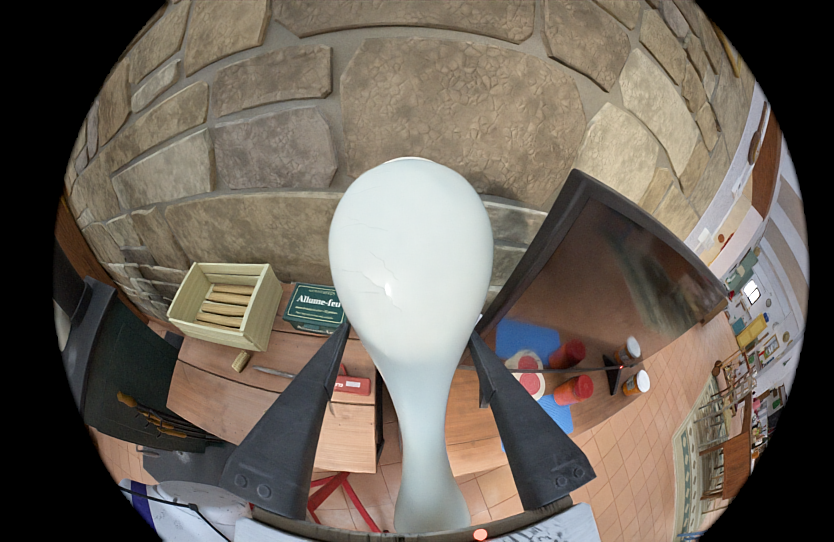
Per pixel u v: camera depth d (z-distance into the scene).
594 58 0.136
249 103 0.164
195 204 0.250
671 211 0.338
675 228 0.389
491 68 0.179
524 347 0.341
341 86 0.186
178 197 0.217
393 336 0.101
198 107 0.126
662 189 0.298
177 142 0.141
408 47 0.156
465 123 0.239
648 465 0.541
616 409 0.444
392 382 0.108
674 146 0.203
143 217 0.192
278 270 0.428
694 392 0.905
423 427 0.100
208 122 0.157
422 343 0.102
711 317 1.581
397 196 0.101
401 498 0.082
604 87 0.169
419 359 0.102
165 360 0.300
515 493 0.605
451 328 0.106
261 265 0.347
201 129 0.159
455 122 0.238
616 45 0.103
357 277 0.102
